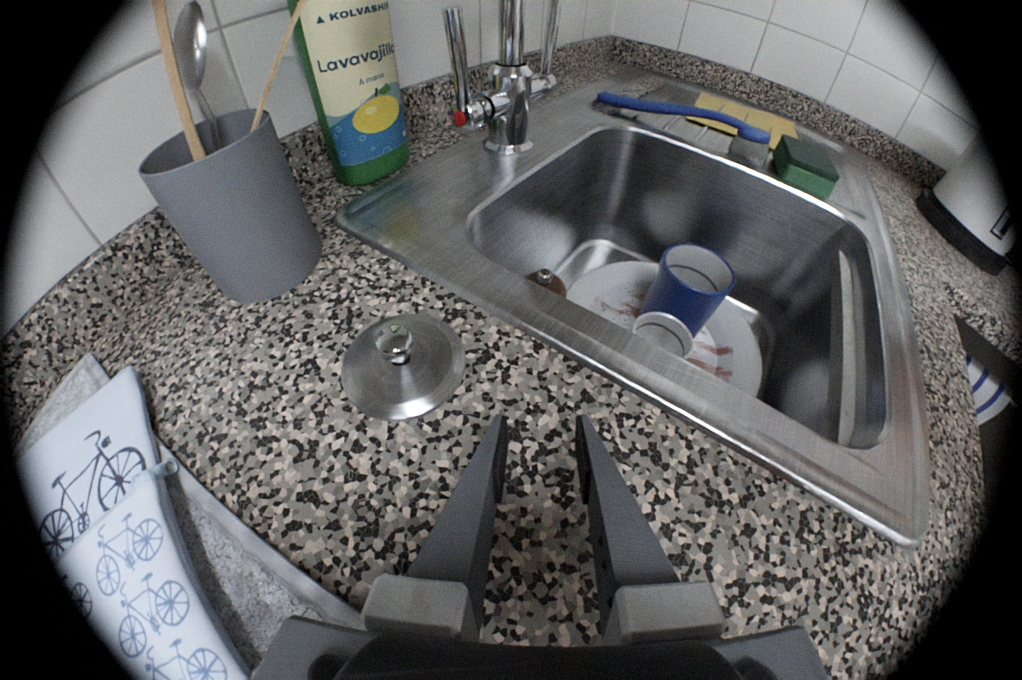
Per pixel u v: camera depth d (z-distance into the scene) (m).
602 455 0.111
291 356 0.188
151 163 0.151
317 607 0.113
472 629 0.066
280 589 0.116
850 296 0.280
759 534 0.137
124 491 0.122
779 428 0.166
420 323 0.196
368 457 0.156
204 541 0.122
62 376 0.167
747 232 0.396
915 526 0.125
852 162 0.428
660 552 0.073
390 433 0.164
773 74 0.507
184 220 0.154
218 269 0.185
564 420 0.171
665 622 0.053
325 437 0.161
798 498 0.145
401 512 0.142
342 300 0.215
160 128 0.178
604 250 0.516
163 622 0.086
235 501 0.138
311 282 0.224
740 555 0.132
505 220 0.318
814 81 0.470
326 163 0.300
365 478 0.150
